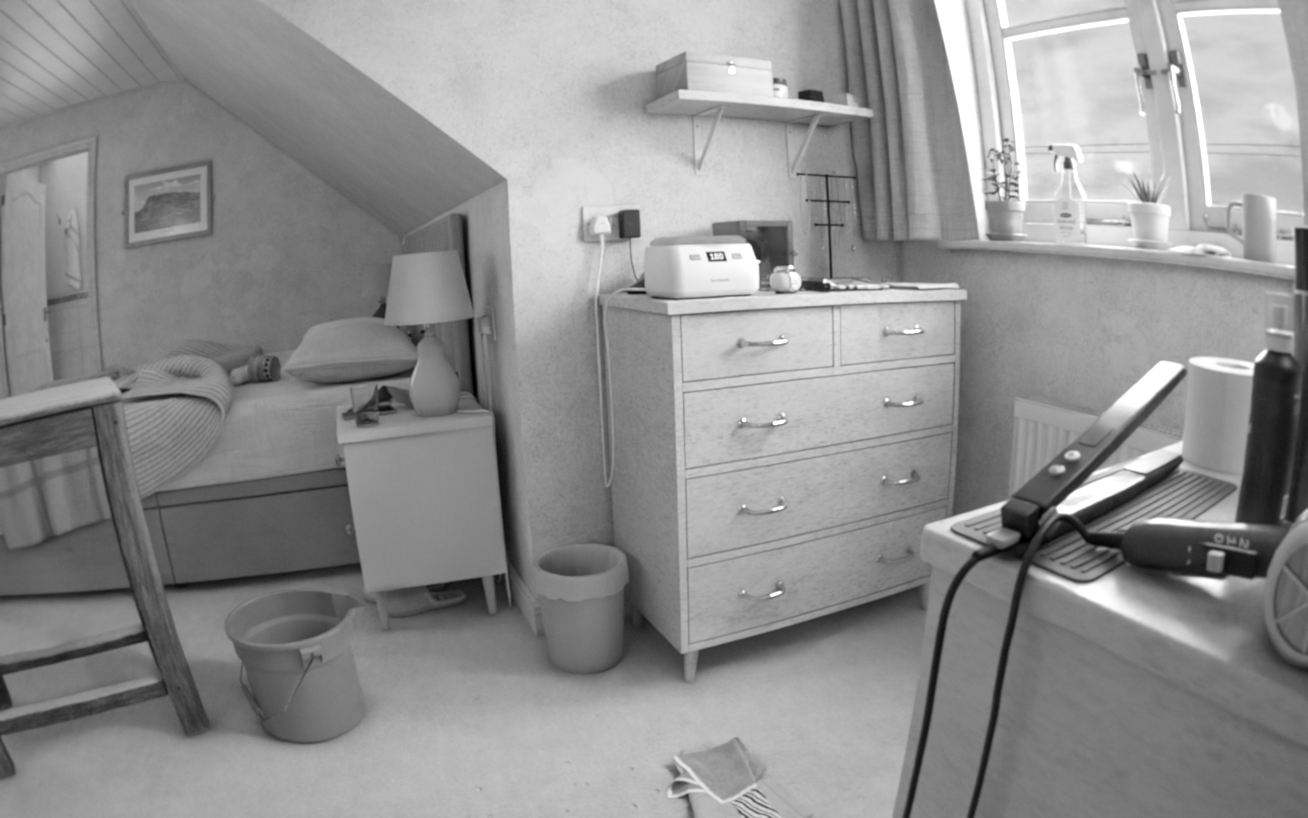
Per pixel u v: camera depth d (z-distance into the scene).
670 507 1.608
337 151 2.895
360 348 2.301
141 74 3.381
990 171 1.743
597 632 1.733
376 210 4.032
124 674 1.598
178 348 2.747
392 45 1.573
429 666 1.794
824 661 1.742
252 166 4.048
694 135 1.879
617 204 1.845
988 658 0.458
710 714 1.562
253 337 4.248
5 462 1.067
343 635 1.473
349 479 1.854
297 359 2.218
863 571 1.795
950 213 1.787
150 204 3.822
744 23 1.874
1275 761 0.222
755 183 1.968
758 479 1.633
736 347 1.559
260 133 4.023
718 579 1.642
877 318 1.678
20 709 1.089
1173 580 0.367
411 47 1.591
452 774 1.362
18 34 2.034
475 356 2.366
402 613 2.059
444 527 1.966
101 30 2.484
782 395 1.618
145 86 3.633
